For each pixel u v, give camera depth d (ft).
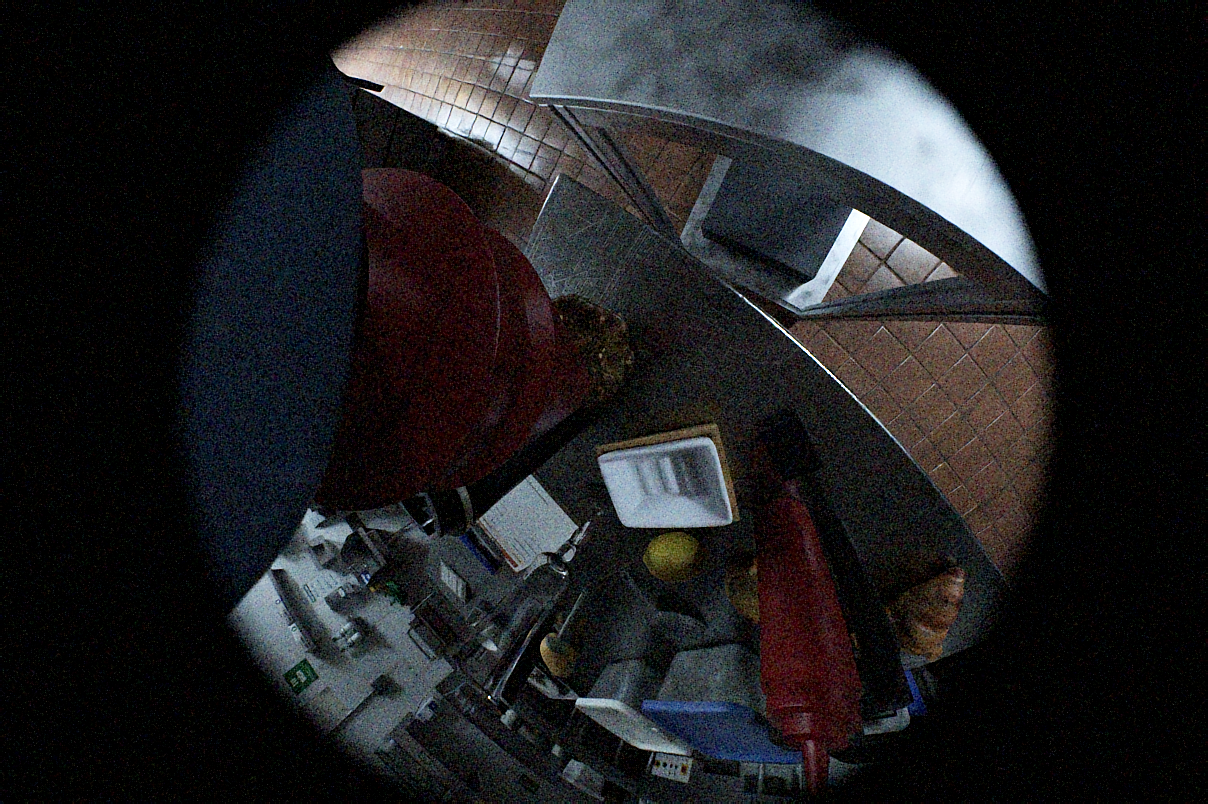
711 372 0.719
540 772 4.545
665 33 0.457
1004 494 2.069
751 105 0.458
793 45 0.366
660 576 0.797
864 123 0.374
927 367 2.308
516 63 3.140
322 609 4.737
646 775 4.036
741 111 0.472
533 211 3.895
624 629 1.292
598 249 0.750
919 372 2.366
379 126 2.903
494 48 3.169
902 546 0.591
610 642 1.410
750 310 0.629
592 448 0.983
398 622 5.692
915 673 2.368
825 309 1.816
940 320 0.737
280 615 3.899
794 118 0.433
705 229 2.331
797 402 0.640
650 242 0.683
